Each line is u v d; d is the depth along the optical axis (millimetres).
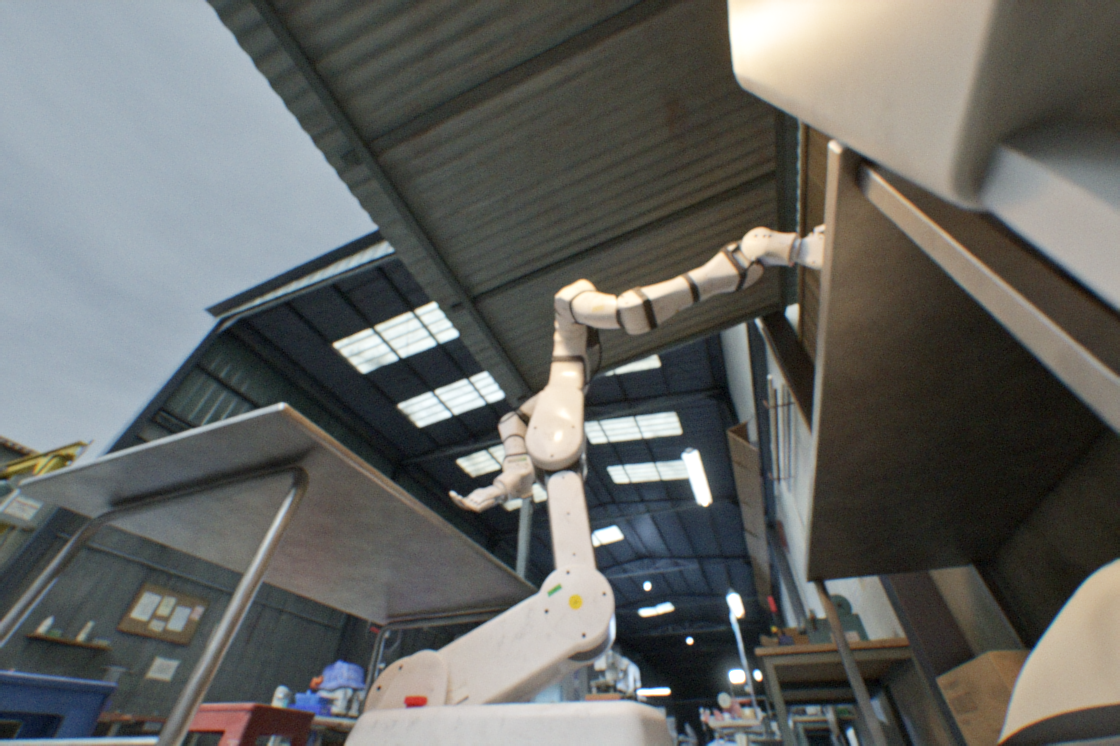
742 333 5024
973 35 183
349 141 1872
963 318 628
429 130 1946
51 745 546
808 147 1857
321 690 6033
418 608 1453
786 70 353
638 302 1094
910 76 225
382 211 2174
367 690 1421
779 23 341
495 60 1810
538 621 865
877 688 2785
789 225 2512
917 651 1695
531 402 1710
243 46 1669
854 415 798
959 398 761
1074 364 274
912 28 214
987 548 1259
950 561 1337
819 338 685
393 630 9474
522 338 2860
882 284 586
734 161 2227
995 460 910
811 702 3414
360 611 1484
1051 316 287
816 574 1428
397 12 1661
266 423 688
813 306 2327
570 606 878
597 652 916
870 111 265
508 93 1885
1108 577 458
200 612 6205
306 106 1834
